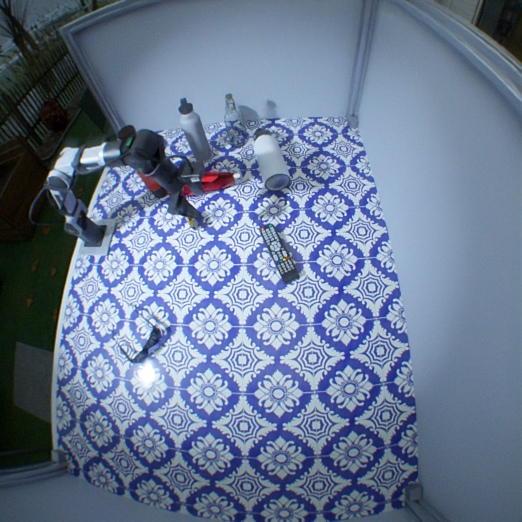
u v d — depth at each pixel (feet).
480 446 0.836
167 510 1.187
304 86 3.080
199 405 1.787
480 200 1.147
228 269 2.427
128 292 2.297
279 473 1.480
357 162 3.078
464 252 1.309
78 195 6.693
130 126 2.119
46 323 4.663
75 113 9.446
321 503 1.308
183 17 2.122
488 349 1.010
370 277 2.353
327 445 1.607
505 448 0.656
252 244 2.556
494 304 1.017
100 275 2.383
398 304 2.207
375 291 2.282
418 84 1.636
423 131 1.691
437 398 1.417
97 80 2.536
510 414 0.720
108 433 1.547
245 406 1.797
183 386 1.866
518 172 0.850
